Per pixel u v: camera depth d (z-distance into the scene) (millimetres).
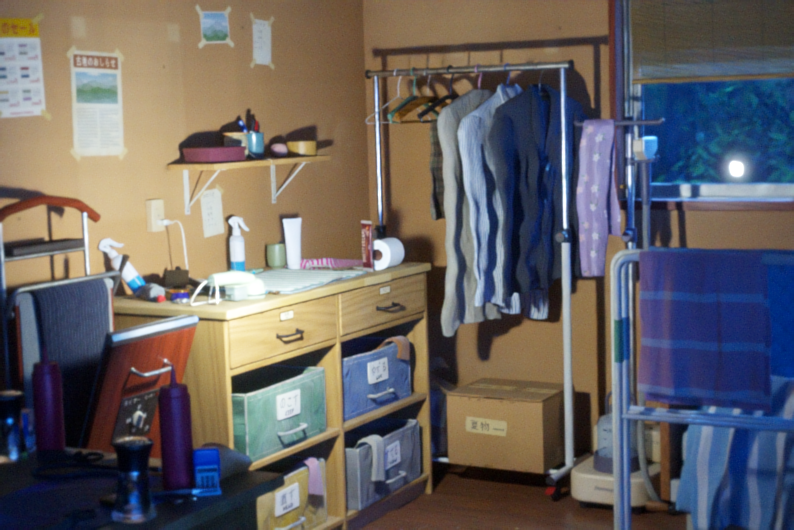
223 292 3963
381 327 4349
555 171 4653
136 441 2100
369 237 4358
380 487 4358
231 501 2193
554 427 4623
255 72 4587
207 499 2183
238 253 4370
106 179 3956
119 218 4010
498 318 4766
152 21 4116
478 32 4963
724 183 4681
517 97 4473
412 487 4610
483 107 4504
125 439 2070
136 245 4079
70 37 3811
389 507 4475
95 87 3902
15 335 3399
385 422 4647
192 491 2185
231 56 4467
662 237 4708
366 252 4376
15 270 3652
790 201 4463
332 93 5014
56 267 3787
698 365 3347
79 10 3839
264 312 3773
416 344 4631
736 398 3302
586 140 4433
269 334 3796
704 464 3748
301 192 4851
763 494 3667
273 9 4669
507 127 4424
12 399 2450
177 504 2160
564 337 4603
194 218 4320
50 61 3745
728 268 3278
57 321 3486
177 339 3497
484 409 4634
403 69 4799
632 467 4397
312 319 3987
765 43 4484
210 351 3649
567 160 4541
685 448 3808
